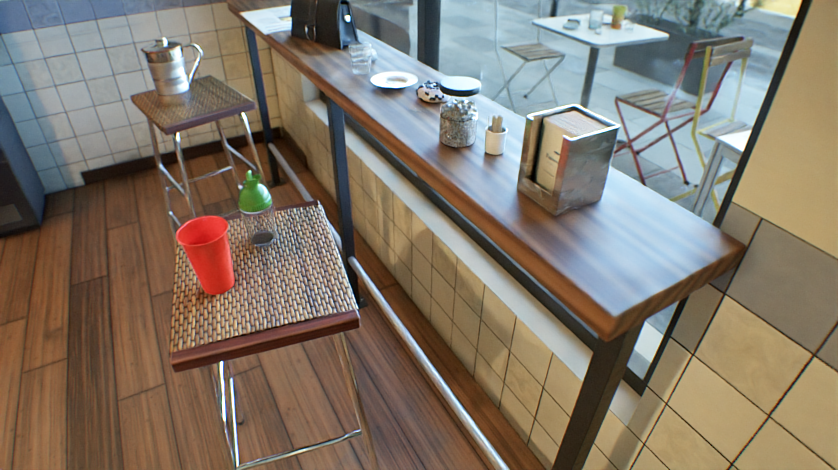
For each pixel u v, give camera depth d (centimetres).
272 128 321.2
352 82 125.5
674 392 90.7
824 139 57.0
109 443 148.5
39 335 184.5
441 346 182.6
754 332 72.7
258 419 157.0
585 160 72.0
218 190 273.6
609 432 111.8
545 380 130.2
